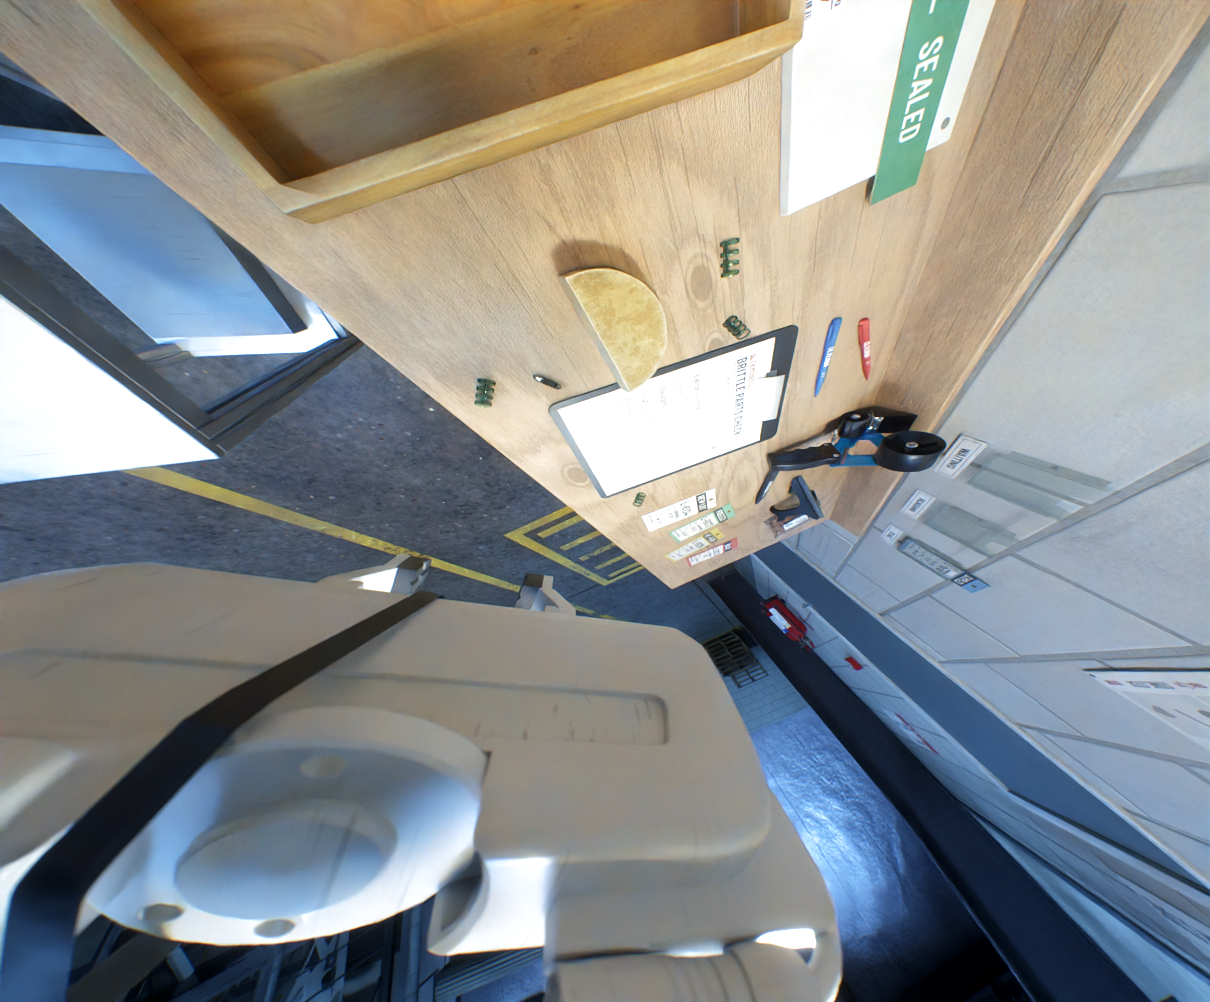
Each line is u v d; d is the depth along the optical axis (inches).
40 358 9.77
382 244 8.15
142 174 19.56
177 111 5.93
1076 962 71.59
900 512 28.04
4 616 2.64
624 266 10.38
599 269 9.42
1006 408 16.09
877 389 20.78
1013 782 48.13
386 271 8.56
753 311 13.26
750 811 2.55
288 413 40.03
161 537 46.85
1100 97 8.75
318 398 39.87
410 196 7.69
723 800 2.56
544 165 8.04
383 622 3.38
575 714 3.13
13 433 10.85
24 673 2.35
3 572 43.14
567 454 15.93
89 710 2.22
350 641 2.91
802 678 123.63
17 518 38.86
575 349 11.95
